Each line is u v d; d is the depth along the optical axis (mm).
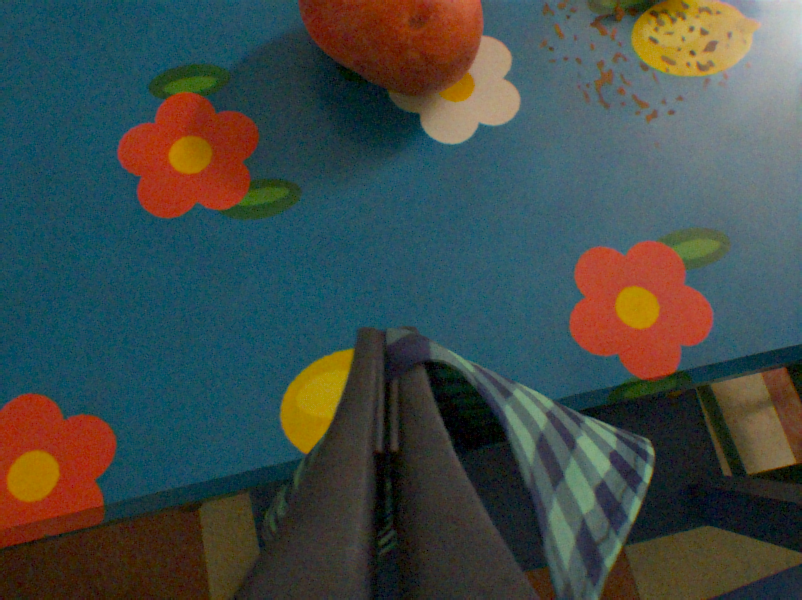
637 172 295
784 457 1025
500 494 553
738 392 1051
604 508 144
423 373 99
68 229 277
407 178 290
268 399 260
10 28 303
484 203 288
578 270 280
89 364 261
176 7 310
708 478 563
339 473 82
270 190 285
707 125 303
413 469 82
